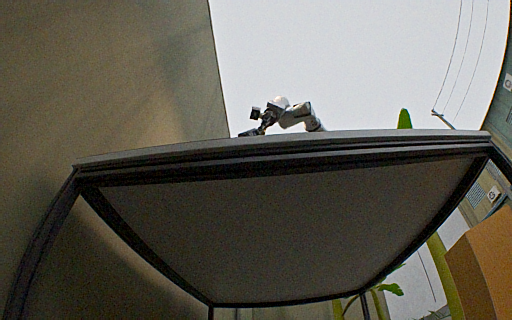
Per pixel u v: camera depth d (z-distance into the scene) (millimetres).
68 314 318
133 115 821
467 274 807
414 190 497
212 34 2603
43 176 351
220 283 993
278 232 609
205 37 2169
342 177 451
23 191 280
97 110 580
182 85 1457
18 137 267
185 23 1457
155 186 466
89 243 496
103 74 591
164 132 1150
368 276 1086
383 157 358
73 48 415
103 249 556
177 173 381
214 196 490
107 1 509
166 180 394
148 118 960
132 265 704
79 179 394
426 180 469
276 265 803
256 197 493
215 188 470
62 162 424
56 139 400
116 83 679
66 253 391
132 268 699
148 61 927
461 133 361
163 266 798
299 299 1360
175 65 1306
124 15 646
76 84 462
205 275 902
